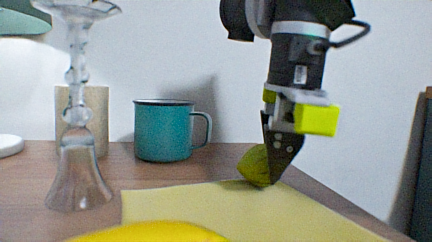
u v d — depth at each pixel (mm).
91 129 347
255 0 251
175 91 497
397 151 608
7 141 347
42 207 202
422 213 594
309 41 217
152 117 341
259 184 266
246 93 522
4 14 419
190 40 492
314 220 202
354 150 583
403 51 581
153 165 340
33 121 456
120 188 256
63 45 452
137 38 474
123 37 470
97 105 351
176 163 354
